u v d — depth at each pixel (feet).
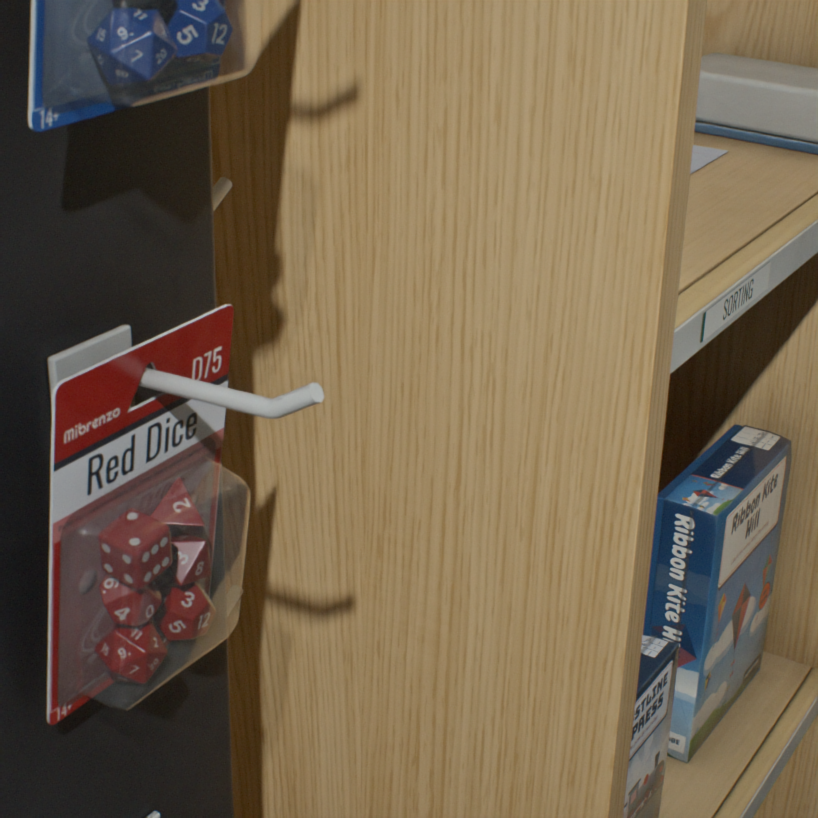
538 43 1.733
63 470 1.295
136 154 1.381
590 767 2.069
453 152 1.848
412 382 2.008
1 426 1.314
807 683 3.308
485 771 2.182
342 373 2.070
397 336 1.995
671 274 1.776
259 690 2.394
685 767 3.030
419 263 1.934
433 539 2.083
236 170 2.049
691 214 2.325
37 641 1.426
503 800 2.182
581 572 1.962
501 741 2.144
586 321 1.827
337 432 2.112
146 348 1.333
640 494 1.872
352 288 2.009
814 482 3.211
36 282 1.309
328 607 2.243
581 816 2.109
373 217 1.949
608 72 1.698
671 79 1.659
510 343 1.900
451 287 1.920
